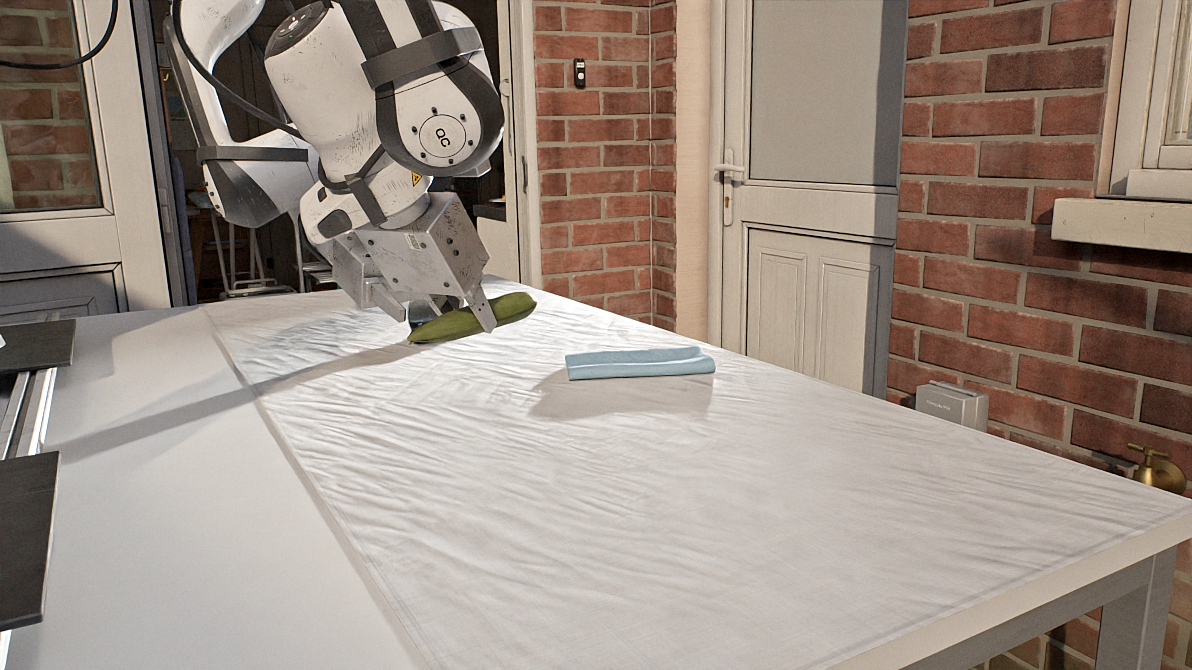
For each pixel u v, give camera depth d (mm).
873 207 2009
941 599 523
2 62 1103
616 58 2464
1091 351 1435
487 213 3012
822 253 2205
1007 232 1546
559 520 643
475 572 568
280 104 1135
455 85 646
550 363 1089
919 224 1719
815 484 698
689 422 855
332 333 1287
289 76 698
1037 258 1502
